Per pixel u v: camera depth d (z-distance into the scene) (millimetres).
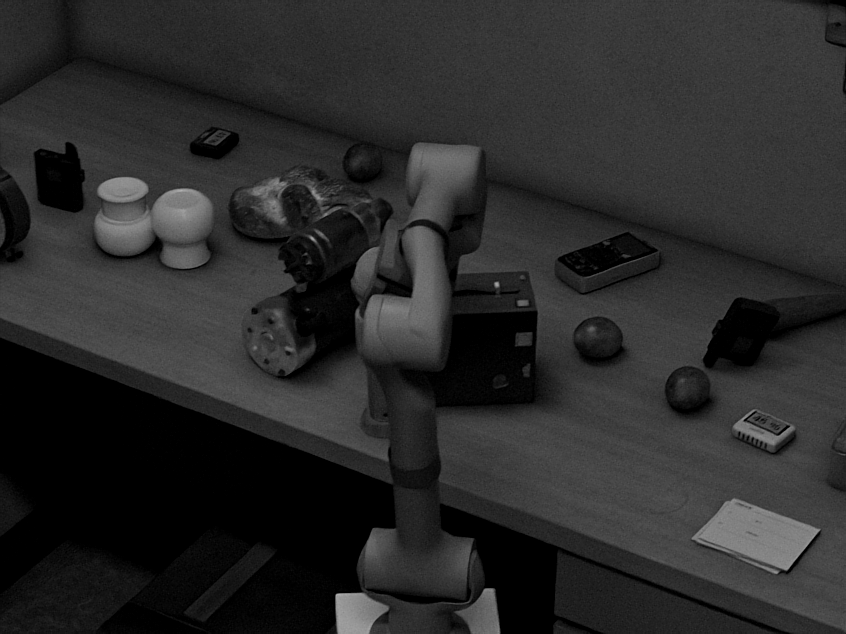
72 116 3408
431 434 2243
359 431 2757
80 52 3574
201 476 3885
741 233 3083
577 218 3173
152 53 3495
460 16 3161
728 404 2808
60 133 3364
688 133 3054
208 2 3389
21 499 3829
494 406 2801
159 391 2863
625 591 2620
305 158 3307
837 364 2881
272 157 3309
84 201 3202
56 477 3898
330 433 2753
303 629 3176
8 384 3704
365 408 2769
